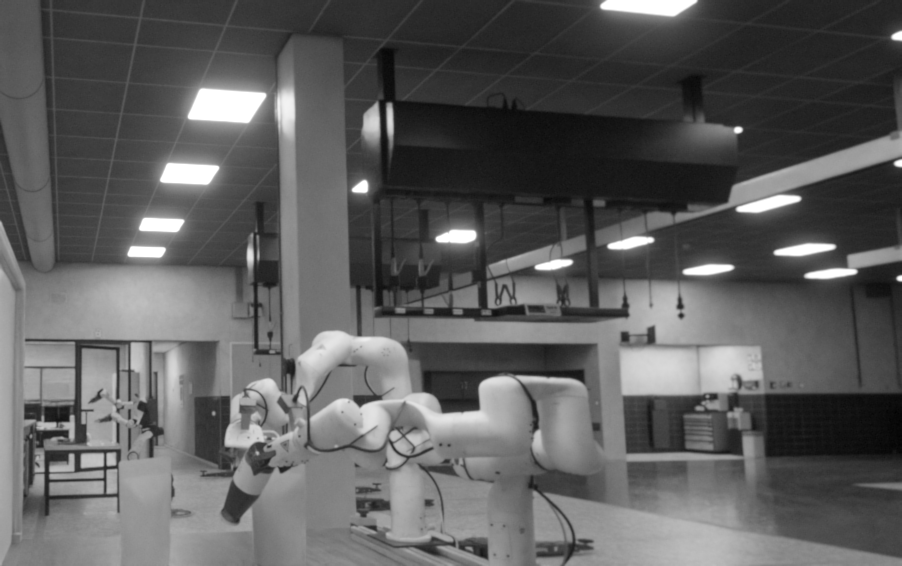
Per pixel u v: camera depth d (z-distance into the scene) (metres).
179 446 17.281
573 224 10.111
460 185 4.952
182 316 12.814
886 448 15.267
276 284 8.888
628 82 5.612
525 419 1.200
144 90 5.703
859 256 9.690
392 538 1.948
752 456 14.725
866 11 4.605
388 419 1.385
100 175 7.820
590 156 5.041
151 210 9.250
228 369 12.877
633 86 5.678
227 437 1.754
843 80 5.597
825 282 15.268
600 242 8.350
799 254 12.305
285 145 4.957
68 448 7.712
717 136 5.249
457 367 15.423
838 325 15.343
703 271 13.837
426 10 4.562
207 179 7.960
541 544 5.460
